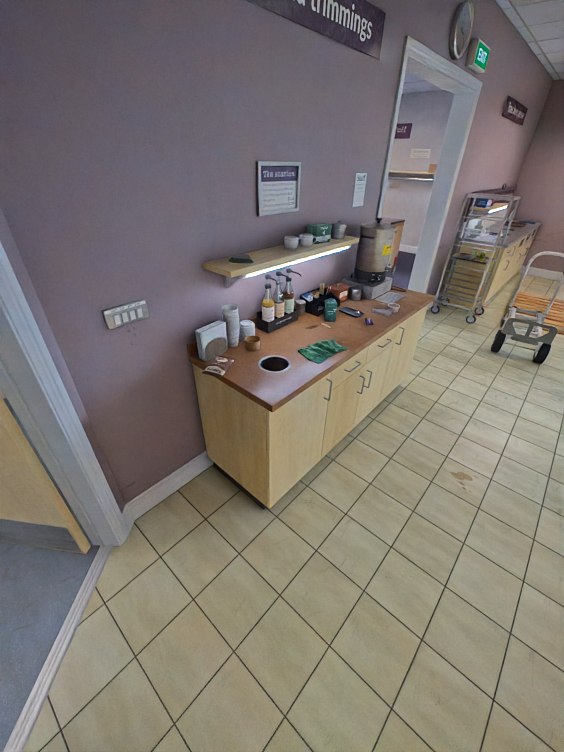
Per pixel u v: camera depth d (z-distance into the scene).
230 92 1.351
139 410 1.638
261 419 1.513
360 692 1.290
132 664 1.348
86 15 0.941
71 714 1.219
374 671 1.346
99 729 1.188
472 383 3.143
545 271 6.136
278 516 1.932
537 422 2.682
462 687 1.306
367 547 1.785
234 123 1.419
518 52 3.559
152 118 1.176
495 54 3.134
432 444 2.451
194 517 1.915
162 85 1.158
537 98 4.830
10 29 0.844
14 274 1.003
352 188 2.247
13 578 1.613
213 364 1.596
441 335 4.008
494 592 1.604
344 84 1.812
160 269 1.429
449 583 1.637
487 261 4.075
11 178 0.961
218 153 1.418
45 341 1.170
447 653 1.399
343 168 2.091
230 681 1.311
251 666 1.352
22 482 1.394
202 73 1.241
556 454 2.386
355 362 1.964
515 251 4.955
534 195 5.815
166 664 1.351
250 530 1.855
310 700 1.268
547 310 3.853
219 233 1.584
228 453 1.926
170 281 1.488
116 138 1.118
